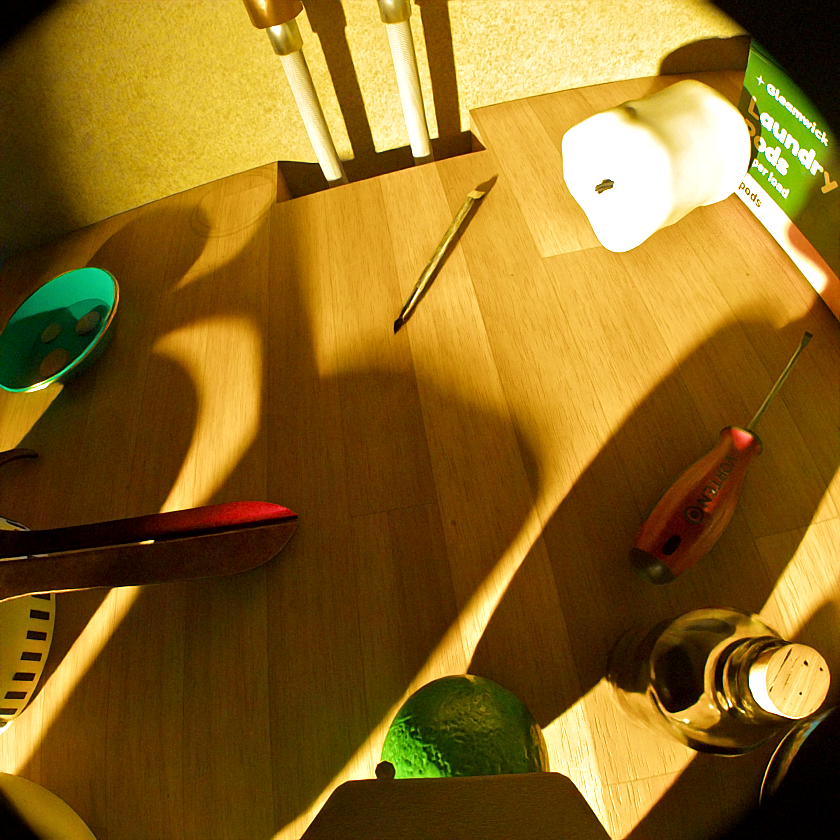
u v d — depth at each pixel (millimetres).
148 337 309
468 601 192
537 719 167
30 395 312
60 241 401
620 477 201
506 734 127
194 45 288
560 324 243
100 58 283
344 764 173
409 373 250
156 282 335
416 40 304
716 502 164
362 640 194
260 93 325
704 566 177
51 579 188
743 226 247
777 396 200
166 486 251
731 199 258
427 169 326
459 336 254
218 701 194
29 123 311
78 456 275
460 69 324
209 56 297
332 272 298
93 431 282
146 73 299
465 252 281
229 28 282
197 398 274
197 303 313
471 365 244
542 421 221
